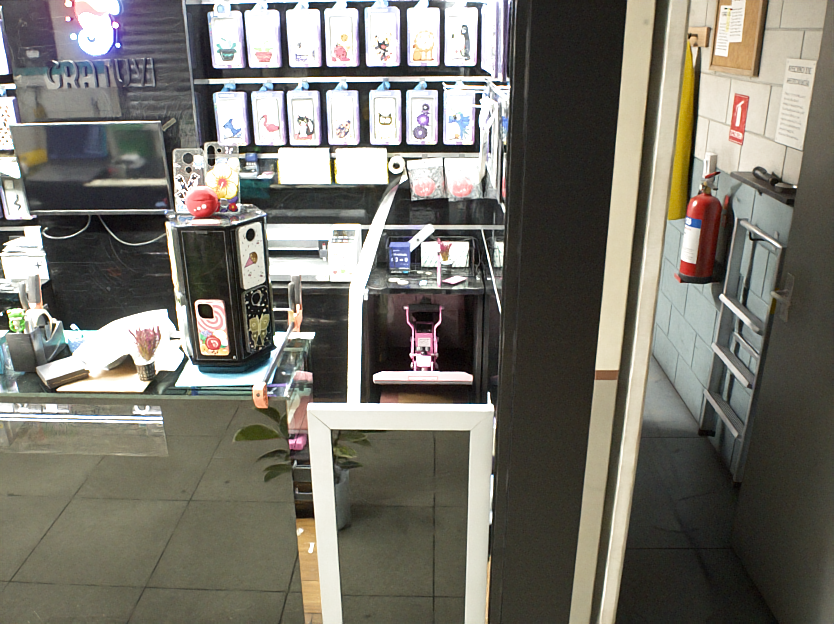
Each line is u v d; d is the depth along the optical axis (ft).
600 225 4.469
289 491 5.731
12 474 5.760
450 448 5.523
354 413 5.397
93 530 5.940
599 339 4.750
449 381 8.601
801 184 6.934
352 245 8.774
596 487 5.173
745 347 9.325
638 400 4.907
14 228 9.705
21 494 5.830
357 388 9.276
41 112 8.414
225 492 5.753
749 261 9.450
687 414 11.583
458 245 9.388
